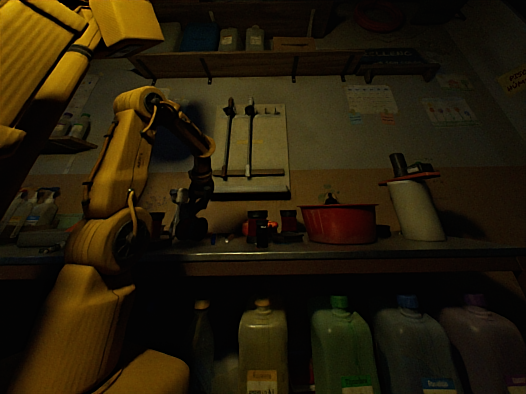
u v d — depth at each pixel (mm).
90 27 467
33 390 204
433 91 1248
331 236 567
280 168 1003
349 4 1714
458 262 467
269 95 1245
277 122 1133
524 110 1074
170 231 763
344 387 403
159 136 1113
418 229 606
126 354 287
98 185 303
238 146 1063
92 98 1248
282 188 886
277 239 632
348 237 554
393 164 745
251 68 1240
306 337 715
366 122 1144
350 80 1298
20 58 231
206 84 1294
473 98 1218
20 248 591
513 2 1136
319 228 592
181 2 1268
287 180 973
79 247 276
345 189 964
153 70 1242
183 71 1256
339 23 1588
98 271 266
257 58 1159
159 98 408
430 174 597
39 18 254
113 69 1368
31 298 738
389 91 1248
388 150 1059
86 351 228
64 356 219
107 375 239
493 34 1214
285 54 1133
